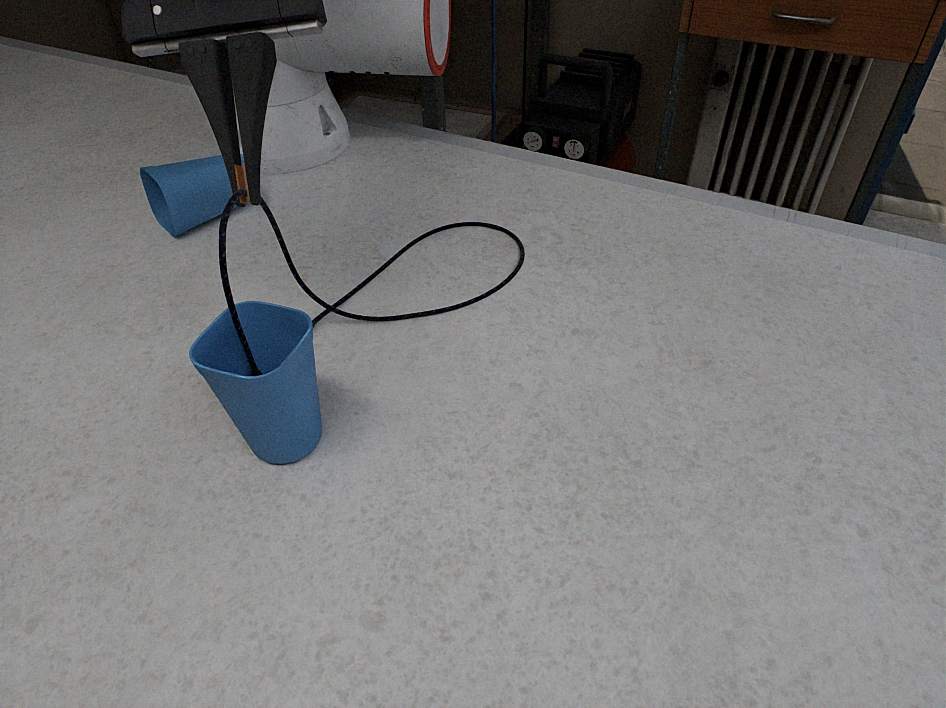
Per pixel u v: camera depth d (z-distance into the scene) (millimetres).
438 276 597
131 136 827
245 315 423
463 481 434
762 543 396
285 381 386
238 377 370
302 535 407
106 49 2702
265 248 637
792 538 398
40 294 593
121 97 920
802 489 423
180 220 636
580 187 707
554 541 400
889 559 386
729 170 1967
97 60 1041
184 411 485
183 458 453
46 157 791
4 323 564
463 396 489
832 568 383
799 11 1220
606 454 447
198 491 433
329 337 541
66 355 532
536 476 436
